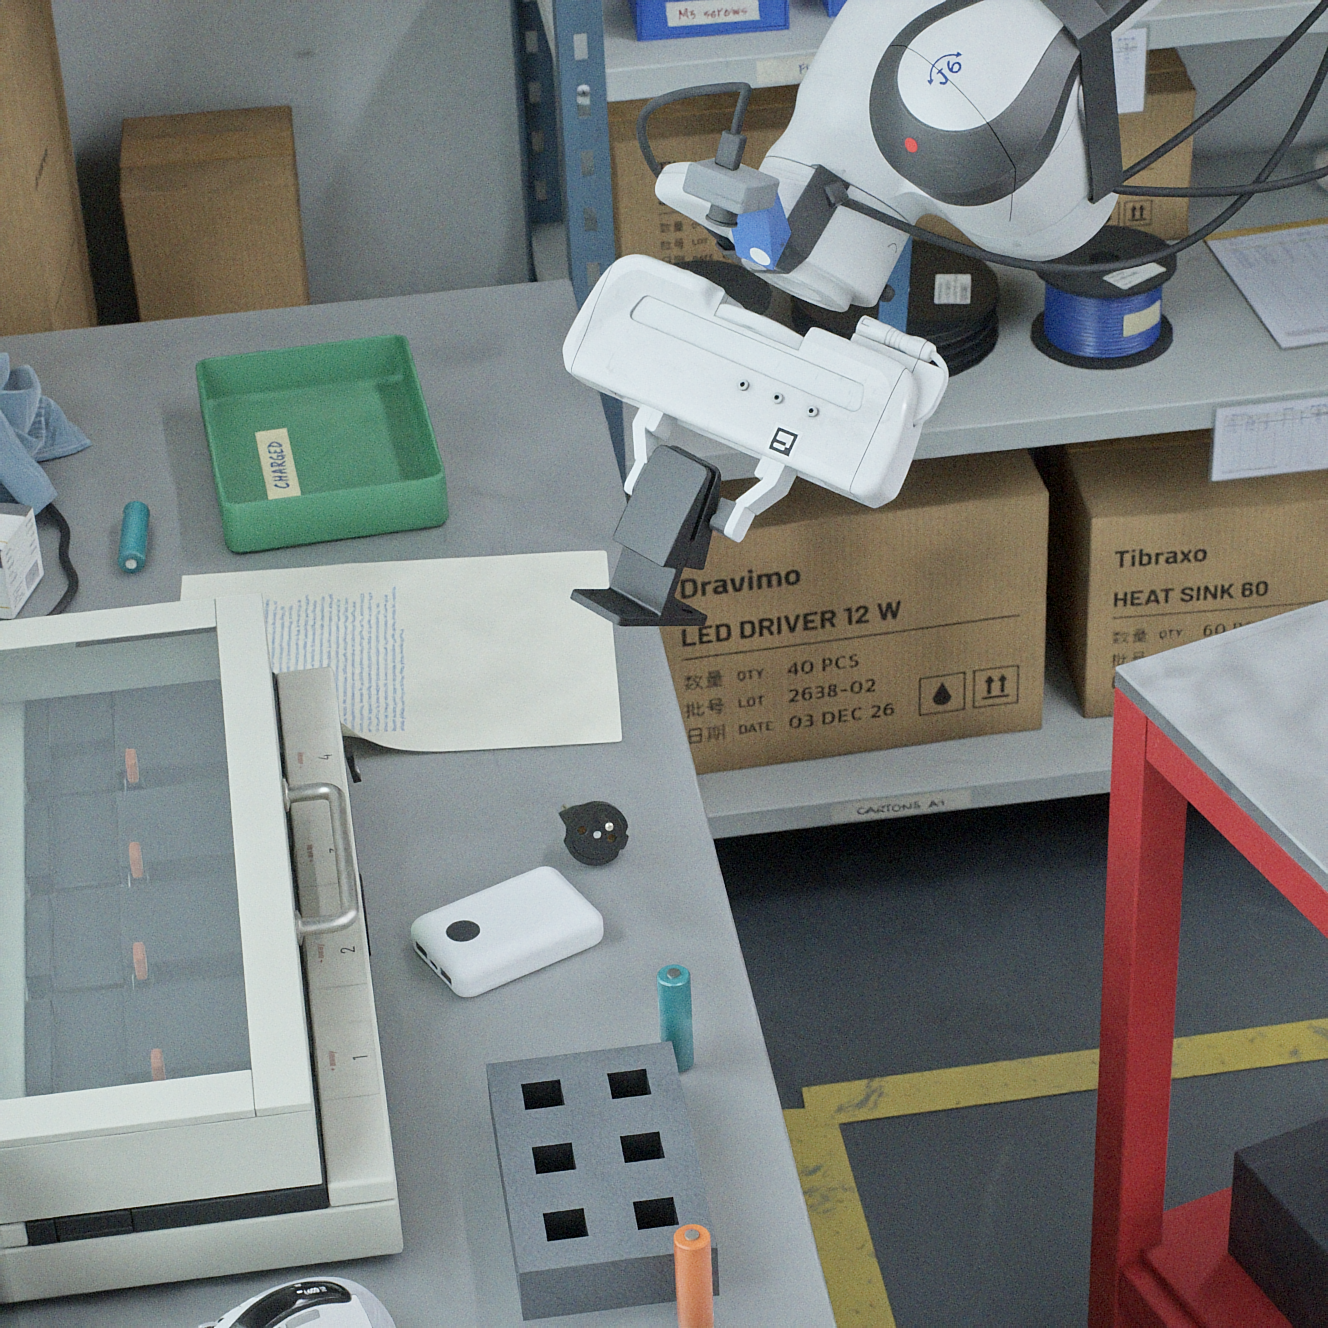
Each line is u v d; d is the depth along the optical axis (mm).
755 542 3164
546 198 3404
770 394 1926
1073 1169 3037
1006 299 3227
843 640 3240
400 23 3281
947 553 3207
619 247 3238
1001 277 3260
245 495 2474
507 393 2580
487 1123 1957
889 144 1830
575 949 2066
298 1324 1759
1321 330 3156
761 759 3302
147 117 3224
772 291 3254
